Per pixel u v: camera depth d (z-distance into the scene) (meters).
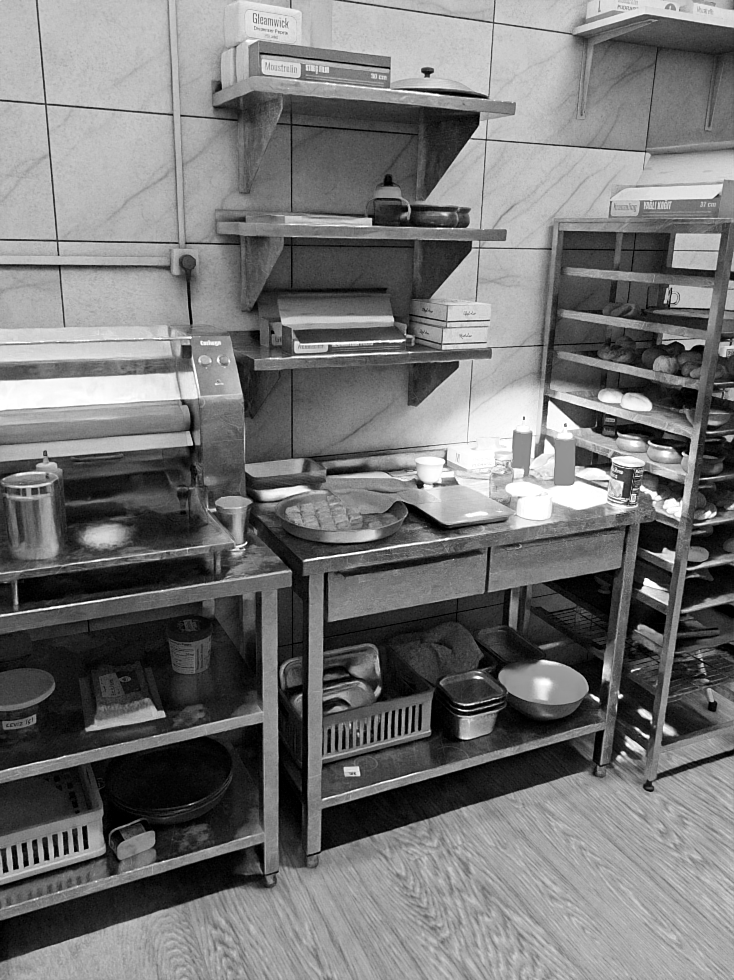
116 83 2.013
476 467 2.571
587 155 2.626
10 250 2.015
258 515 2.161
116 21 1.978
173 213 2.149
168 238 2.160
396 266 2.453
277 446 2.449
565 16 2.464
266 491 2.238
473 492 2.315
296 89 1.873
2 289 2.030
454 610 2.902
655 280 2.299
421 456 2.626
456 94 2.050
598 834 2.324
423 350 2.244
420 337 2.348
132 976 1.854
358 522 2.075
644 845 2.287
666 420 2.436
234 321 2.294
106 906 2.039
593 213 2.695
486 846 2.267
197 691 2.026
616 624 2.409
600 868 2.200
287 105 2.051
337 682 2.450
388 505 2.191
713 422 2.285
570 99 2.546
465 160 2.454
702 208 2.202
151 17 2.007
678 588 2.316
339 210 2.333
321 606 1.962
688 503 2.244
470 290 2.581
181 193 2.135
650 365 2.476
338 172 2.302
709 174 2.294
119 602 1.700
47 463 1.764
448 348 2.261
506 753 2.358
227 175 2.180
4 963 1.880
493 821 2.363
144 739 1.839
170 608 2.446
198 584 1.766
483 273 2.583
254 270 2.201
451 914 2.040
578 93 2.552
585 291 2.766
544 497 2.166
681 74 2.691
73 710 1.936
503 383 2.728
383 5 2.231
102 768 2.271
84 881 1.884
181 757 2.286
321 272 2.360
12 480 1.655
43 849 1.914
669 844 2.294
